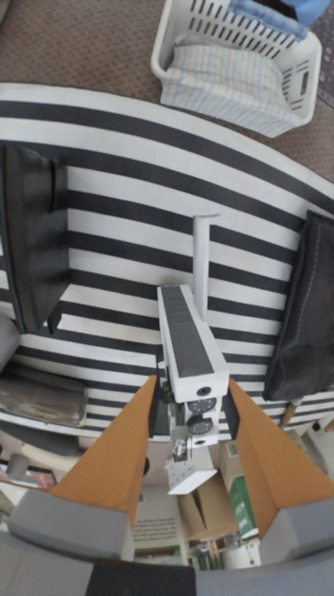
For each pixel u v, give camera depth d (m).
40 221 0.096
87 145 0.124
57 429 0.235
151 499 0.441
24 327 0.094
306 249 0.160
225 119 0.689
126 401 0.226
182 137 0.132
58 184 0.113
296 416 0.313
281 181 0.154
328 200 0.165
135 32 0.543
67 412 0.175
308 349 0.201
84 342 0.187
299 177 0.154
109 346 0.192
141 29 0.540
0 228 0.073
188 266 0.172
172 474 0.364
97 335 0.186
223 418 0.271
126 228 0.152
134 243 0.158
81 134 0.121
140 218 0.151
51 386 0.180
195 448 0.359
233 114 0.633
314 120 0.782
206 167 0.143
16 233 0.079
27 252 0.085
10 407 0.184
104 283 0.167
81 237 0.149
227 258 0.174
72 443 0.297
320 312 0.171
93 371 0.202
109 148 0.128
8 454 0.347
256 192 0.155
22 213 0.077
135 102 0.118
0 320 0.154
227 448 0.387
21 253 0.083
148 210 0.150
